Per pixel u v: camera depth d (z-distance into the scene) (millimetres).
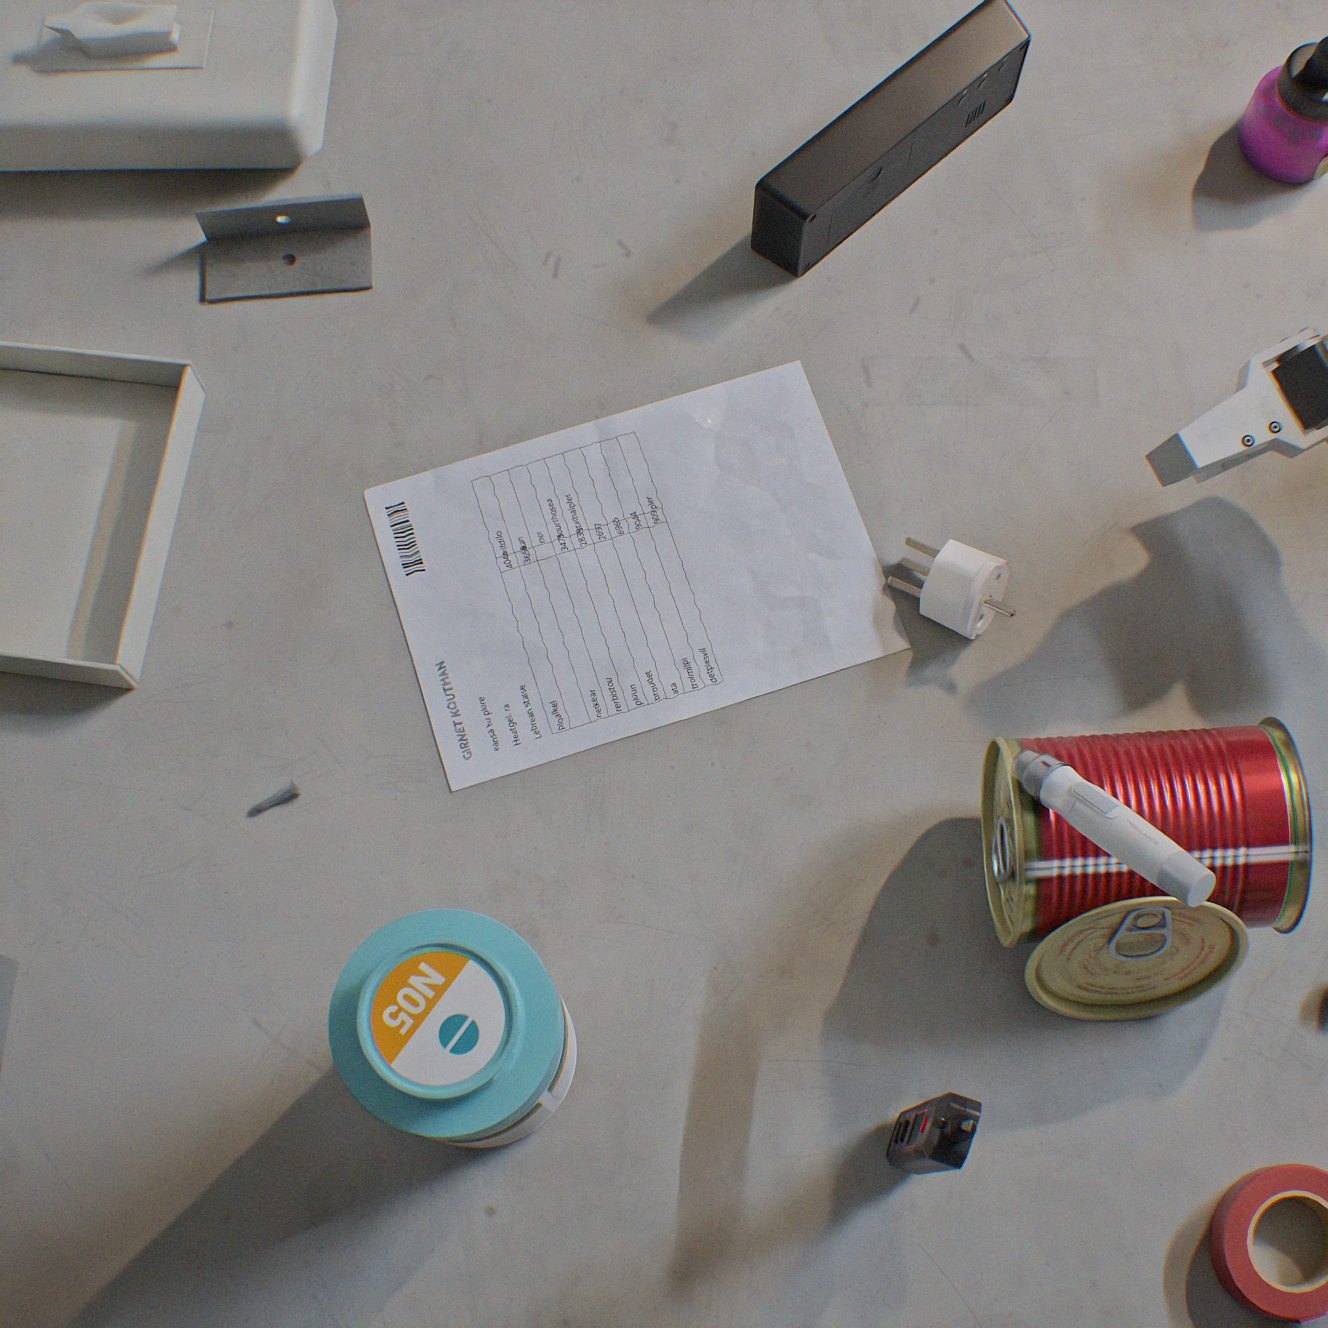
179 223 872
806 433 838
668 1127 748
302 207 845
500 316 856
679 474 832
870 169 820
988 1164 743
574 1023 761
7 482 829
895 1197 740
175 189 878
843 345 851
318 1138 747
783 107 890
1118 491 830
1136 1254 732
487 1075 608
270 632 811
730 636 809
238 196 877
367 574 819
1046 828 698
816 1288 729
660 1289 729
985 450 836
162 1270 731
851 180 812
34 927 772
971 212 872
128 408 839
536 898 776
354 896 777
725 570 818
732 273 863
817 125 887
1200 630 810
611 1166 744
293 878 779
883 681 804
